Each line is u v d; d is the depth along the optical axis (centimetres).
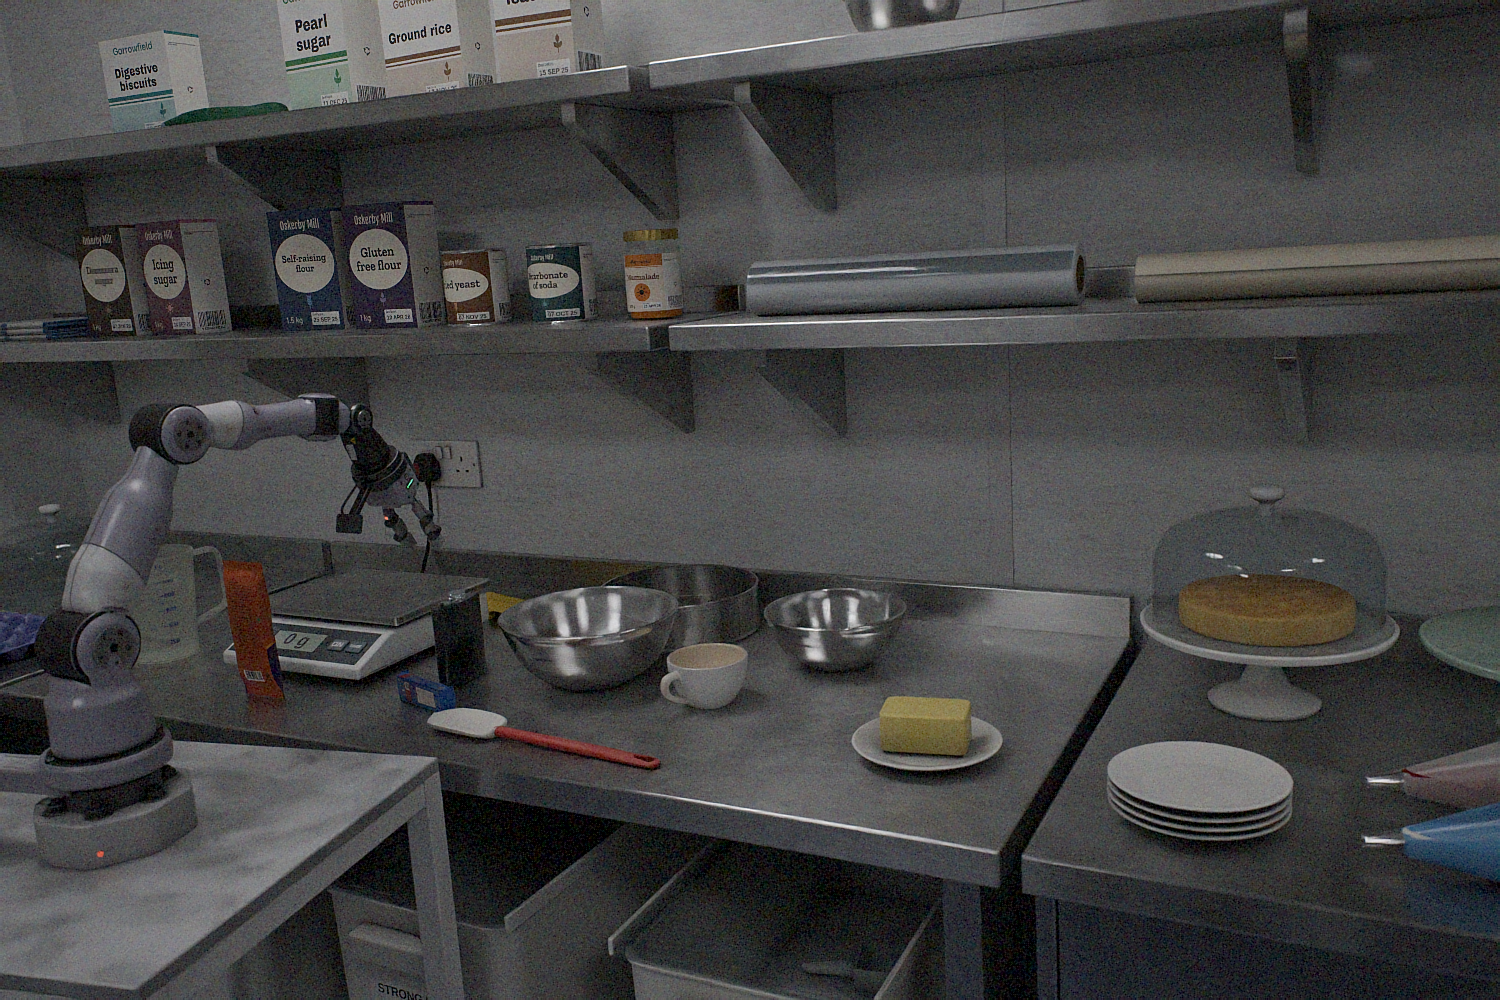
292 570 253.3
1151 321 144.2
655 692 171.0
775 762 145.8
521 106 176.3
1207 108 164.7
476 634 181.1
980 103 177.2
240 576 175.3
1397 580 166.1
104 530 129.4
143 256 232.4
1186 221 168.5
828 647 168.7
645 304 186.0
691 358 206.4
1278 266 146.8
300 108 208.5
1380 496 164.9
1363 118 157.2
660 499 214.7
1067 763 147.0
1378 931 107.7
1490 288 139.9
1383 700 153.2
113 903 119.5
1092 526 182.4
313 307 215.9
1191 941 120.6
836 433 193.0
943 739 141.5
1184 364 172.3
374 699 175.6
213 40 238.2
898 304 168.4
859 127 185.8
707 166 198.1
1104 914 124.0
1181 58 164.8
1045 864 120.1
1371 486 165.1
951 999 131.2
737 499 207.9
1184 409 173.5
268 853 127.2
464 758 152.9
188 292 227.6
